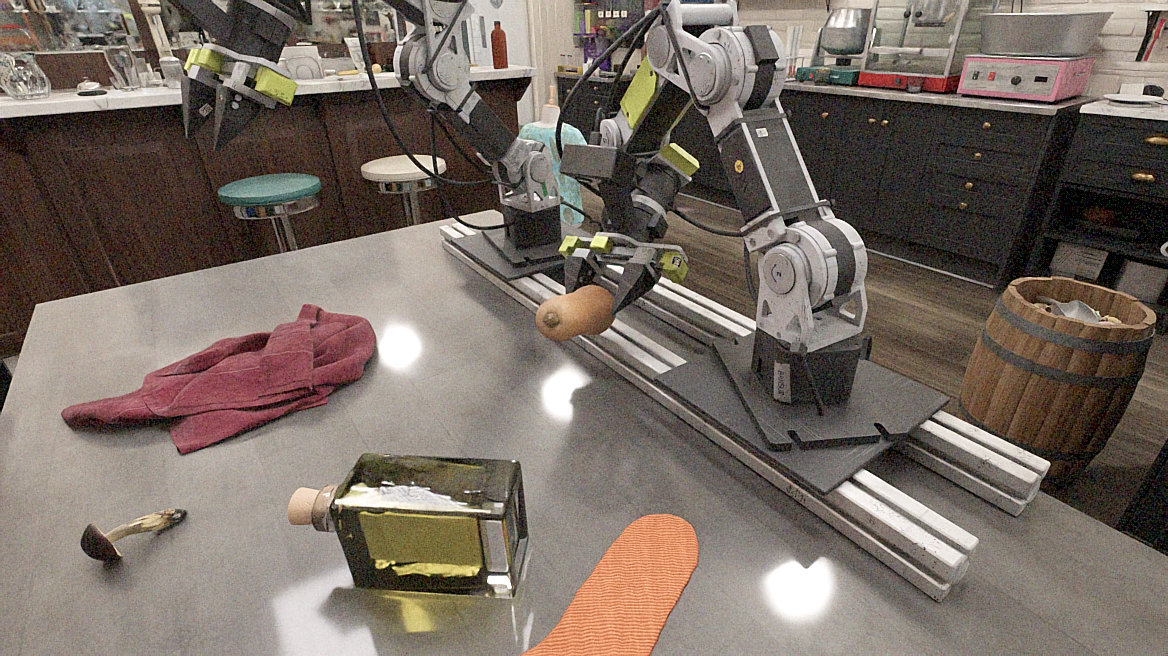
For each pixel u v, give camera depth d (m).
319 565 0.447
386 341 0.755
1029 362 1.593
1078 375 1.529
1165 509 1.361
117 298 0.881
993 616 0.403
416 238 1.106
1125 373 1.516
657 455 0.554
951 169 2.927
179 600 0.421
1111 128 2.462
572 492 0.513
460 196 3.117
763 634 0.393
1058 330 1.532
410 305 0.849
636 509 0.494
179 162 2.304
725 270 3.241
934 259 3.191
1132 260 2.744
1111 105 2.486
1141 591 0.419
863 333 2.589
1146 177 2.397
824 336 0.513
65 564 0.450
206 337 0.770
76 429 0.599
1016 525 0.474
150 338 0.769
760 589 0.424
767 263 0.510
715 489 0.514
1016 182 2.721
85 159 2.130
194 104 0.589
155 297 0.883
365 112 2.662
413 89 0.703
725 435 0.555
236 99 0.533
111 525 0.485
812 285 0.484
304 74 2.426
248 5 0.548
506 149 0.808
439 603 0.417
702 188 4.412
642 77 0.617
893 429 0.500
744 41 0.500
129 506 0.503
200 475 0.537
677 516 0.485
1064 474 1.694
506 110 3.092
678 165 0.699
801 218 0.505
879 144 3.178
